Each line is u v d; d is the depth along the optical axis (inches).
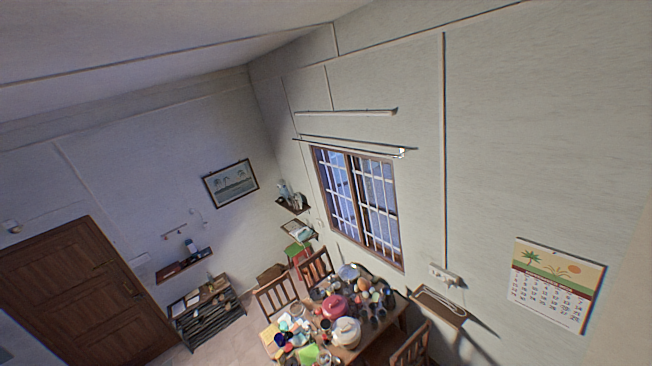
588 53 30.16
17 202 83.77
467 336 70.15
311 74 76.46
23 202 84.56
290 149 113.11
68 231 93.05
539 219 42.39
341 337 75.29
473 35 38.75
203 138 110.89
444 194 55.44
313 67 73.50
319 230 127.14
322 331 83.33
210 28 36.25
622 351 40.82
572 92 32.68
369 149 69.72
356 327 76.92
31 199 85.45
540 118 36.49
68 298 97.98
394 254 88.62
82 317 102.18
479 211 50.74
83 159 90.37
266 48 77.29
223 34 42.32
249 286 143.43
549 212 40.74
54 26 21.55
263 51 82.90
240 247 134.18
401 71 51.40
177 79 95.06
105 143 92.69
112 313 107.92
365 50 55.87
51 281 93.91
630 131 30.13
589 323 43.04
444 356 83.93
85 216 94.64
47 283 93.40
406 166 61.38
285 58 84.35
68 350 102.16
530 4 32.03
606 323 40.95
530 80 35.57
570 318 44.81
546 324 49.50
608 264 37.40
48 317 96.25
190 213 114.88
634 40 27.14
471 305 63.77
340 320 80.27
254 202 132.30
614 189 33.42
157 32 31.19
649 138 29.20
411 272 78.59
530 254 45.76
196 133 108.84
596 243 37.48
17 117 74.45
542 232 42.88
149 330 118.39
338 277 102.28
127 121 94.70
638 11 26.18
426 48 45.36
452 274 63.69
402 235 74.26
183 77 93.92
